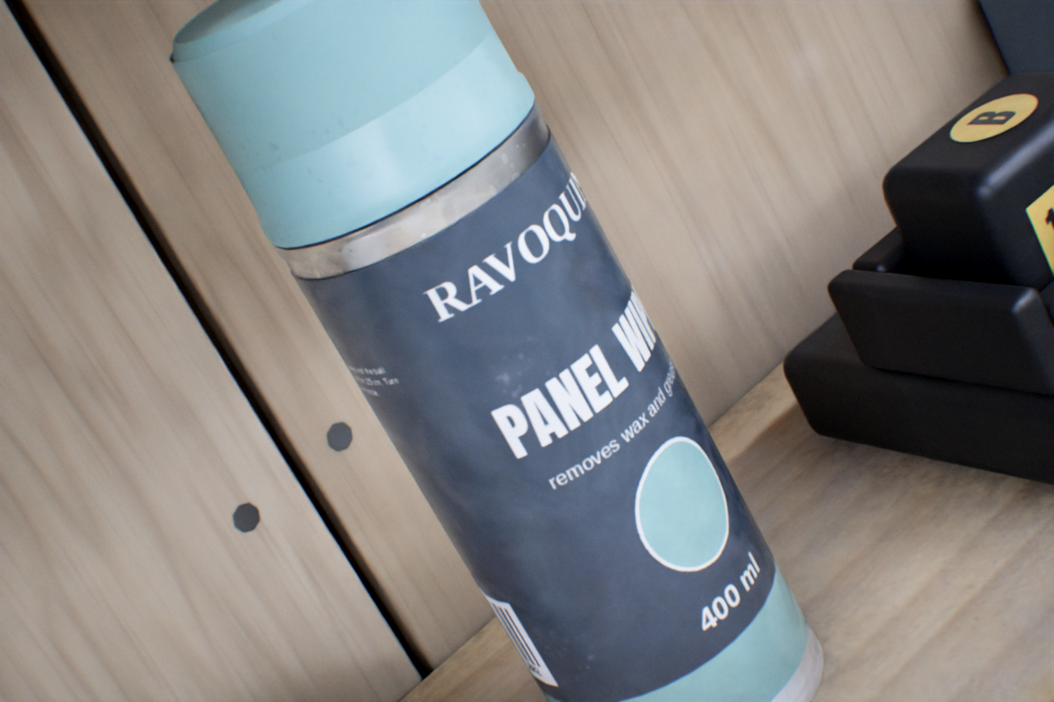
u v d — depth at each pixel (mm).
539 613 429
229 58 379
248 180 400
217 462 517
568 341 405
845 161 635
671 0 592
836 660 461
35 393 487
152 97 501
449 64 387
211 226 512
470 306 396
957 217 470
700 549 428
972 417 484
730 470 572
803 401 552
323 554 536
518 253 397
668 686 432
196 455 513
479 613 565
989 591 454
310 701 536
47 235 487
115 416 500
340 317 407
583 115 576
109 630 502
